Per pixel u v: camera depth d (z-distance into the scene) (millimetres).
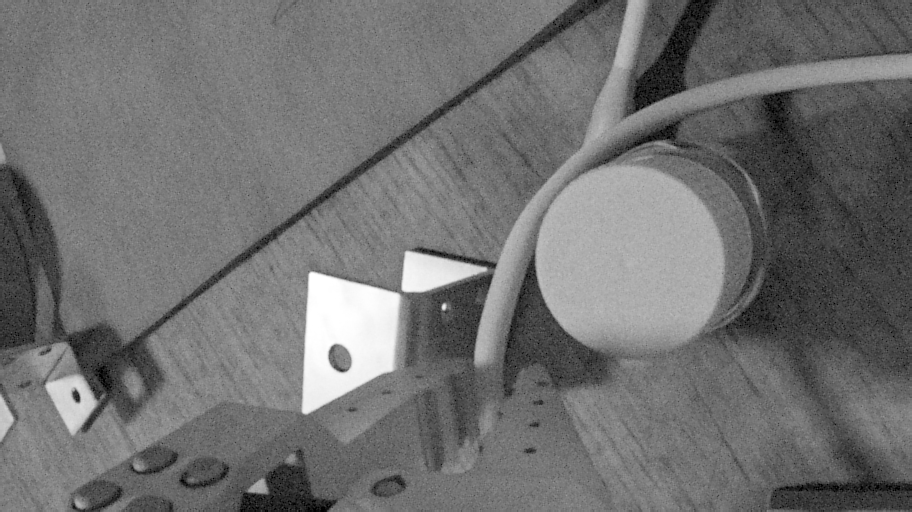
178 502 82
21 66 293
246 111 237
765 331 178
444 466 141
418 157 216
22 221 312
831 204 168
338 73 217
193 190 251
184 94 247
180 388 276
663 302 104
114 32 260
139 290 272
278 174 234
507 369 211
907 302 162
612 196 105
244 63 233
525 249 142
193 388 273
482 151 206
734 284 108
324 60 219
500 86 201
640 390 195
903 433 166
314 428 105
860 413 170
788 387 177
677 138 182
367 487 88
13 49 295
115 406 298
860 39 160
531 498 82
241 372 259
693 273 102
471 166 208
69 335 293
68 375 304
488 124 204
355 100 216
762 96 172
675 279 103
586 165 148
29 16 287
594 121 177
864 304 167
